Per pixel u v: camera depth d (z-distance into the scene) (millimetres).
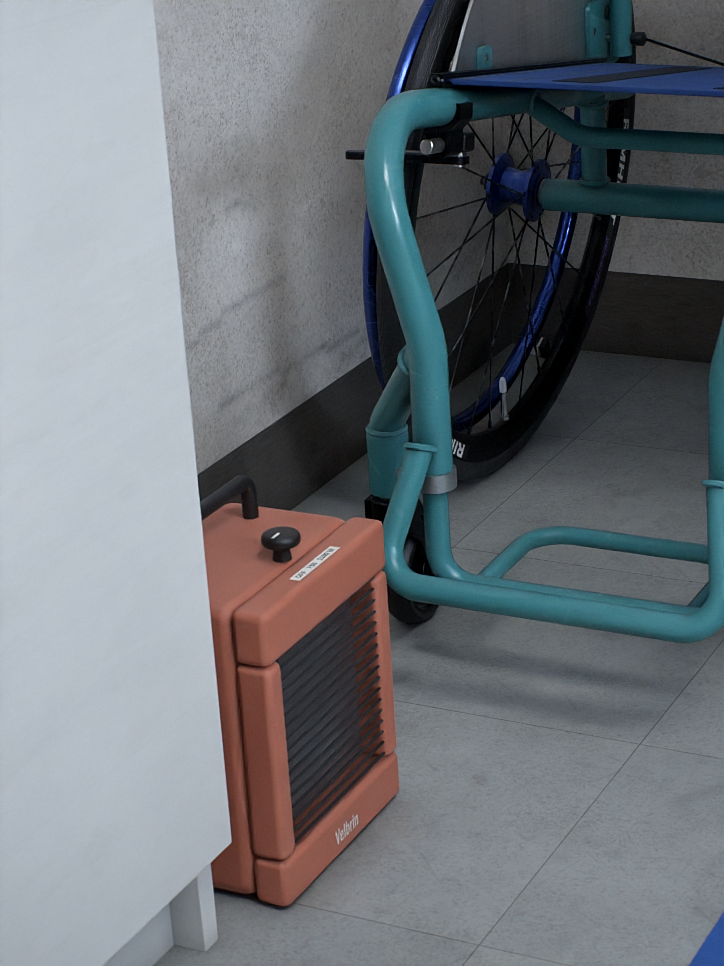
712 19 2494
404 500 1834
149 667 1422
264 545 1600
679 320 2638
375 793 1711
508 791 1751
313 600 1584
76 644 1345
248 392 2201
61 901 1364
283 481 2280
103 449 1346
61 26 1258
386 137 1802
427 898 1617
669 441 2417
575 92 2130
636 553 1951
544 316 2488
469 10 1980
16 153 1235
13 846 1311
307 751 1647
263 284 2202
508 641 1994
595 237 2498
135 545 1390
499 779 1769
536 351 2425
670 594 2063
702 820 1693
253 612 1533
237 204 2140
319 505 2310
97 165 1306
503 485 2330
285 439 2274
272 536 1599
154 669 1427
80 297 1306
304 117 2234
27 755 1313
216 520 1685
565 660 1953
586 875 1633
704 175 2563
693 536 2181
